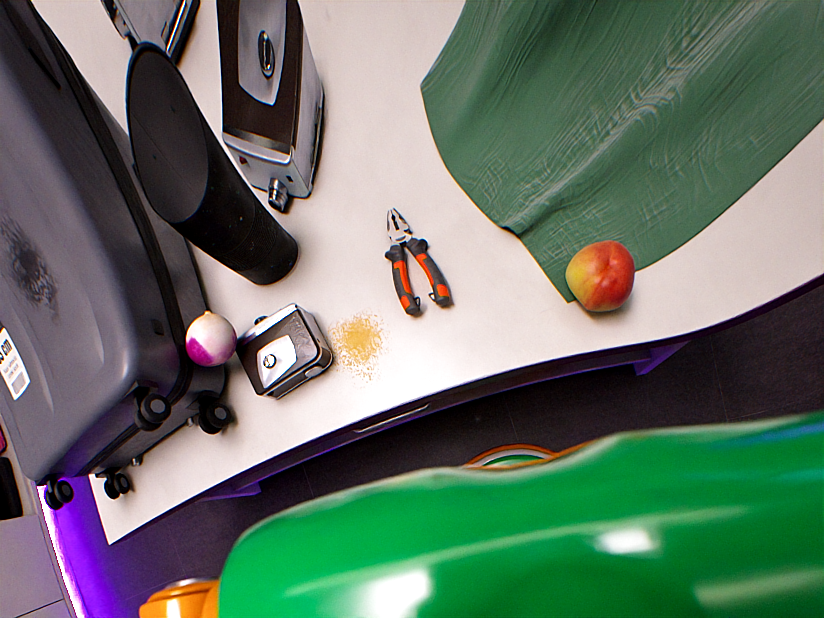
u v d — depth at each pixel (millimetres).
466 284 443
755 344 713
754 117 323
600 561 104
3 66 327
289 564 133
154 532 1416
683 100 321
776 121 321
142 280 400
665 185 343
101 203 366
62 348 398
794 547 79
